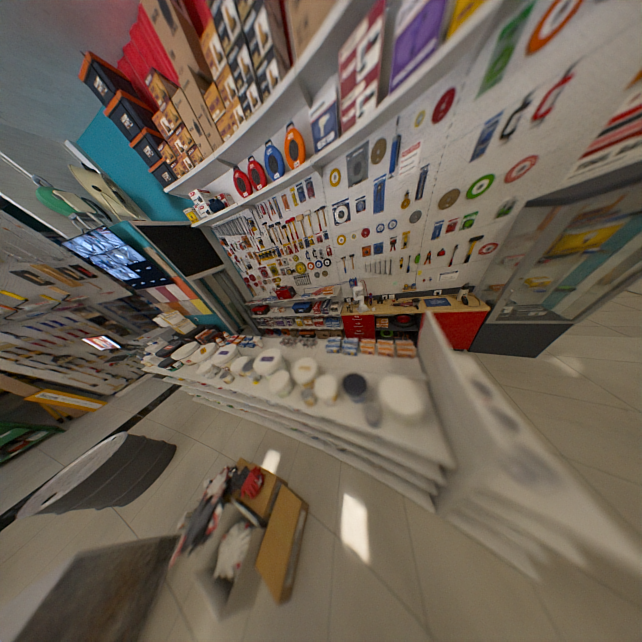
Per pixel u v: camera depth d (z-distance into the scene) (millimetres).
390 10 1409
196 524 1431
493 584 1258
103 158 3050
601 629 1195
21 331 3469
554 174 1570
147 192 3137
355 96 1403
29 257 3551
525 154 1537
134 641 1510
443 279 2207
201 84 1760
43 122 2777
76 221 2925
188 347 2132
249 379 1611
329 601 1322
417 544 1358
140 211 3439
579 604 1226
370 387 1169
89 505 1993
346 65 1360
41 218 2863
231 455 2154
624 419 1715
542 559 996
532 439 855
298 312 3149
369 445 1162
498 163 1577
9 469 3342
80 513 2349
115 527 2088
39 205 2873
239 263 3263
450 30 1228
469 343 2235
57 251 3721
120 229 2387
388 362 1302
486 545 1263
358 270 2516
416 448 854
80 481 1861
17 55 2183
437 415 986
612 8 1299
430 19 1229
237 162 2168
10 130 2839
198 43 1764
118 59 2190
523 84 1410
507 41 1348
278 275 3161
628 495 1447
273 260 2968
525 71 1391
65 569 1308
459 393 714
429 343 1061
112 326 8617
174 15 1639
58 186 2966
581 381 1941
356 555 1384
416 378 1130
